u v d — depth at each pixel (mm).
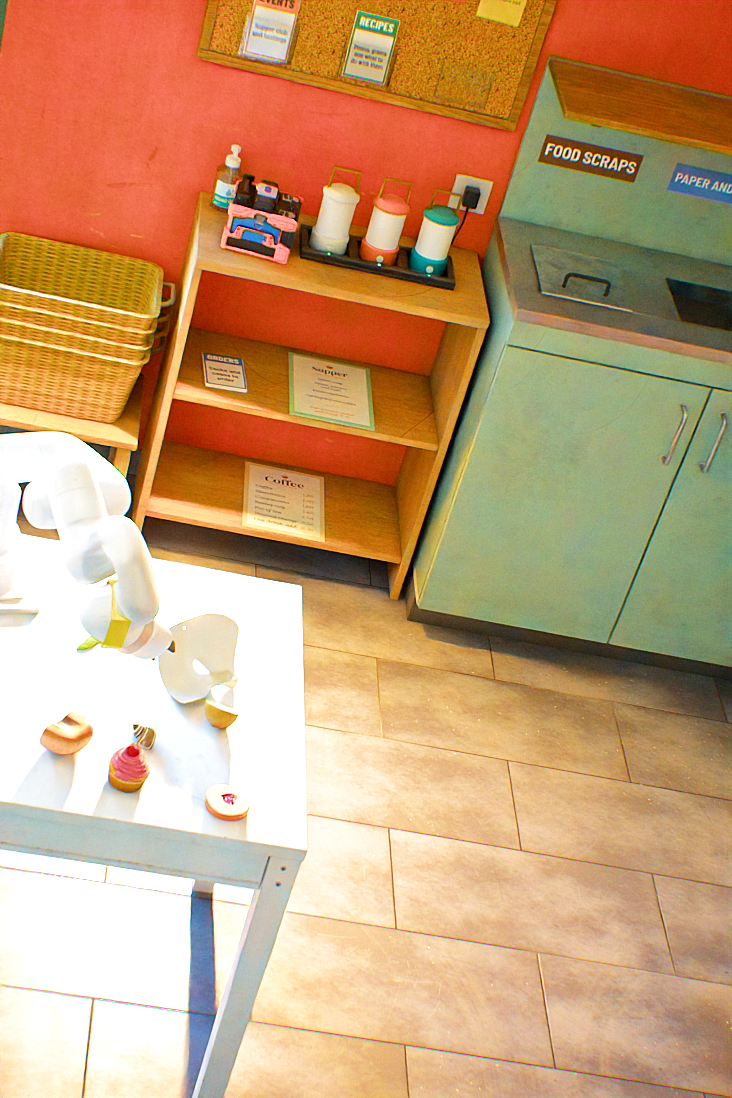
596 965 4126
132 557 2940
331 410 4785
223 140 4690
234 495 5013
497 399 4542
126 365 4670
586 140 4694
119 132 4672
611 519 4739
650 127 4368
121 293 4844
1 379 4702
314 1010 3829
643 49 4601
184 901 3977
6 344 4632
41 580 3460
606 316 4485
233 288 4909
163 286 4759
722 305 4785
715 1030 4062
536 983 4039
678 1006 4090
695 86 4655
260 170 4735
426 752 4555
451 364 4817
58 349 4630
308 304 4940
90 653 3329
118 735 3176
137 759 3052
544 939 4149
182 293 4706
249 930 3164
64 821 3016
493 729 4689
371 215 4810
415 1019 3876
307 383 4864
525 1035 3915
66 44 4550
